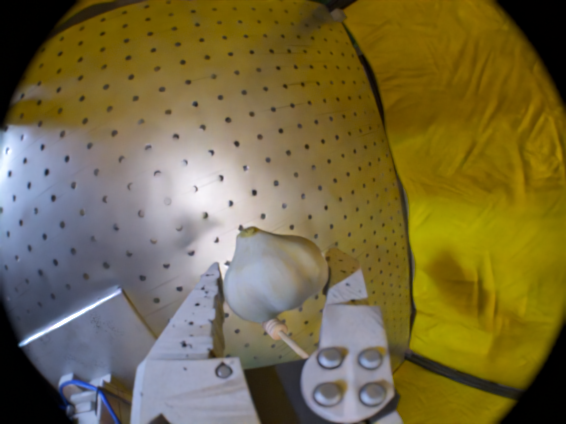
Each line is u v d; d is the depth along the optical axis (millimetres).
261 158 212
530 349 159
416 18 181
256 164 209
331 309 59
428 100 244
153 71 146
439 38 181
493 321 246
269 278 72
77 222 124
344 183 273
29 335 74
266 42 201
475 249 261
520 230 185
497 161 186
